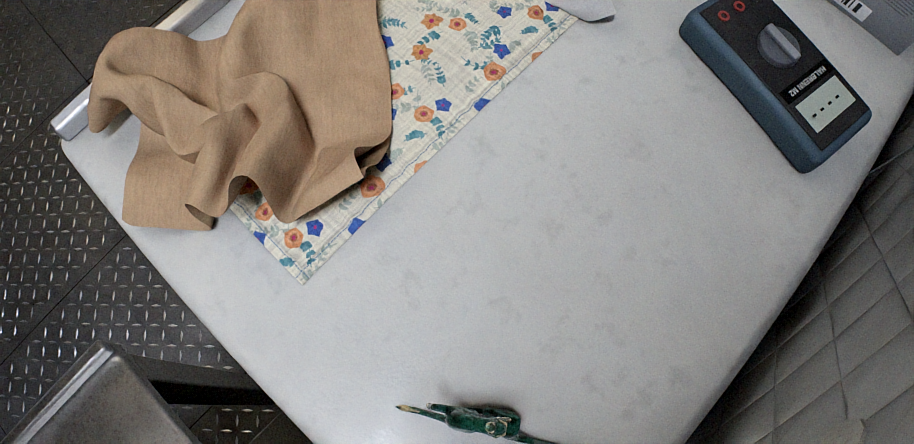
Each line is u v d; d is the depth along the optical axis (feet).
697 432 1.321
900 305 0.903
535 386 1.258
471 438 1.227
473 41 1.493
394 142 1.422
